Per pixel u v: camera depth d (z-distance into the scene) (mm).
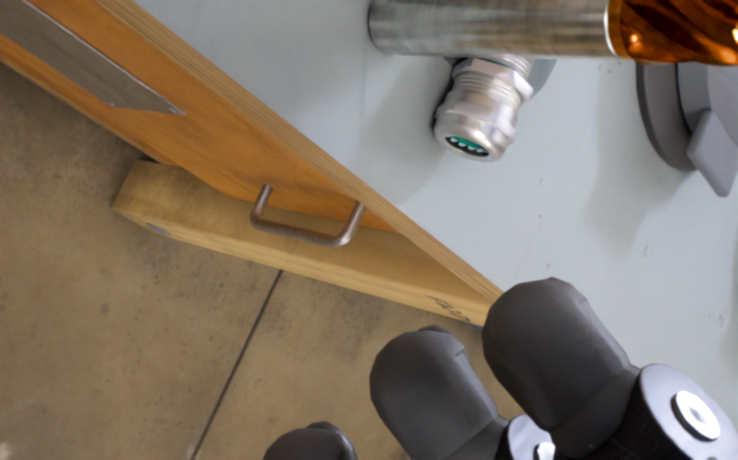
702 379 466
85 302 1103
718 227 452
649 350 421
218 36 233
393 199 287
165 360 1197
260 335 1303
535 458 92
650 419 77
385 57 275
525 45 231
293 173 730
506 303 85
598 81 358
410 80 284
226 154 766
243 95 247
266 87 246
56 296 1076
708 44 199
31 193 1036
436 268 745
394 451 1547
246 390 1300
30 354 1065
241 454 1312
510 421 94
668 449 76
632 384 80
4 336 1039
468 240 316
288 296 1328
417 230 305
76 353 1106
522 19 227
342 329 1416
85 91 770
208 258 1219
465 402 93
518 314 83
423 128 292
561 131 345
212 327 1241
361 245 810
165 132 786
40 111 1028
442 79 294
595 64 354
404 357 95
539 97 332
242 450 1312
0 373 1043
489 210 322
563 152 348
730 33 191
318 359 1390
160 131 790
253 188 846
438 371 94
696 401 81
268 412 1336
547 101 336
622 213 386
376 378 97
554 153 344
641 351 416
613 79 365
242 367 1289
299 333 1354
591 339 82
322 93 260
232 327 1265
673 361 440
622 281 395
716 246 454
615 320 395
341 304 1406
